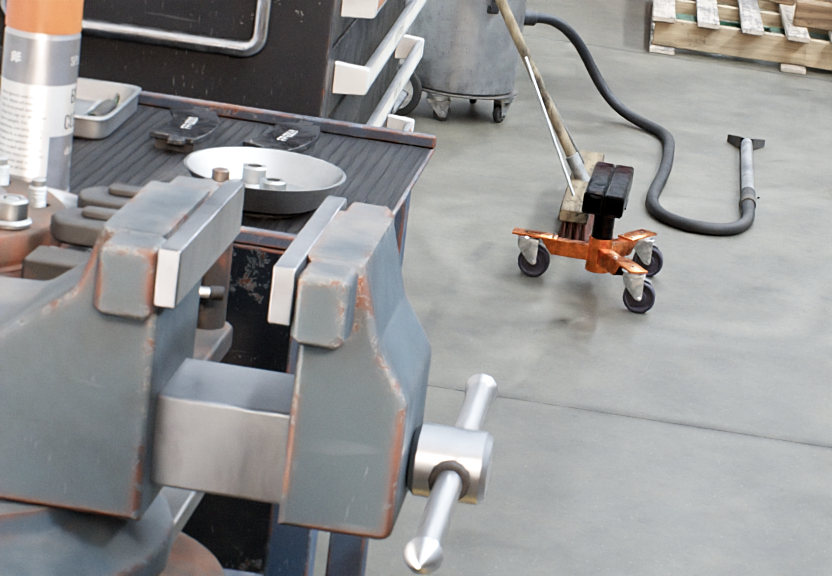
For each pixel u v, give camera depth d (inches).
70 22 74.98
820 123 264.73
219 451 38.47
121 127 87.38
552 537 132.35
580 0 329.06
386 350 37.56
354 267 37.00
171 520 40.94
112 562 38.57
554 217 204.84
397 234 90.81
